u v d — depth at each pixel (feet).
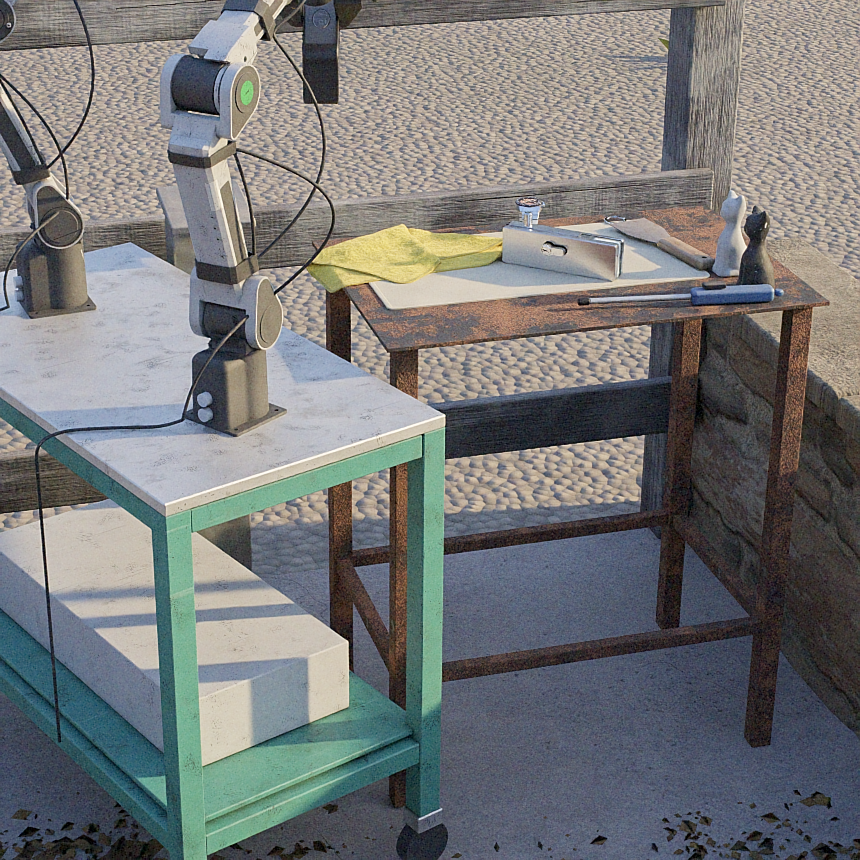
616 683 10.063
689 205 10.490
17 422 7.979
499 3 9.732
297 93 19.816
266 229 9.873
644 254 9.058
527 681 10.075
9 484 10.046
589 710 9.840
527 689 10.008
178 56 7.141
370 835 8.917
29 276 8.635
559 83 20.232
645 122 19.021
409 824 8.610
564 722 9.743
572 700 9.920
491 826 8.985
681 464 10.120
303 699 8.358
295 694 8.319
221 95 7.018
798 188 17.273
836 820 9.040
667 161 10.668
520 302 8.531
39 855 8.759
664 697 9.951
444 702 9.894
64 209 8.520
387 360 13.809
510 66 20.806
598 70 20.694
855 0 23.620
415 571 8.075
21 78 20.221
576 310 8.454
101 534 9.235
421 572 8.041
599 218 9.517
